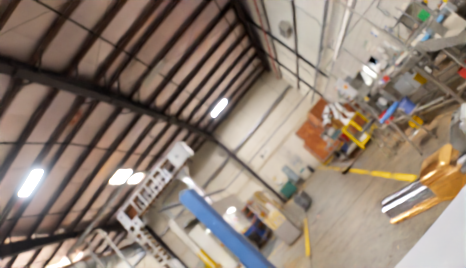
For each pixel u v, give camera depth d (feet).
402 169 11.545
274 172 71.028
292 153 70.354
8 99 25.434
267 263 15.870
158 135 57.216
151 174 52.355
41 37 24.336
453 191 5.038
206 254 27.093
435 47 8.520
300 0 29.268
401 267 1.868
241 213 47.023
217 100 66.257
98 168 49.103
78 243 52.417
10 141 29.788
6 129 27.976
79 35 28.011
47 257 55.387
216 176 74.769
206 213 16.631
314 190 36.094
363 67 30.216
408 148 12.908
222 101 62.503
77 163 43.987
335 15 26.620
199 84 55.818
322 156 43.846
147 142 55.704
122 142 49.411
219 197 73.991
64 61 28.786
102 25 29.545
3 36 20.957
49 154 37.638
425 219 6.829
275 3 34.769
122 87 39.242
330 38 31.975
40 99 29.526
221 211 40.965
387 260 7.040
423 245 1.825
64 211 49.703
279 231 20.904
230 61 58.515
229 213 42.700
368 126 14.691
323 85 50.568
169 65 44.912
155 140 57.993
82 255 67.834
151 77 39.358
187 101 57.049
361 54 29.504
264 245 36.264
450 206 1.863
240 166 73.406
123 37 34.136
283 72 65.442
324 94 55.288
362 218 11.595
